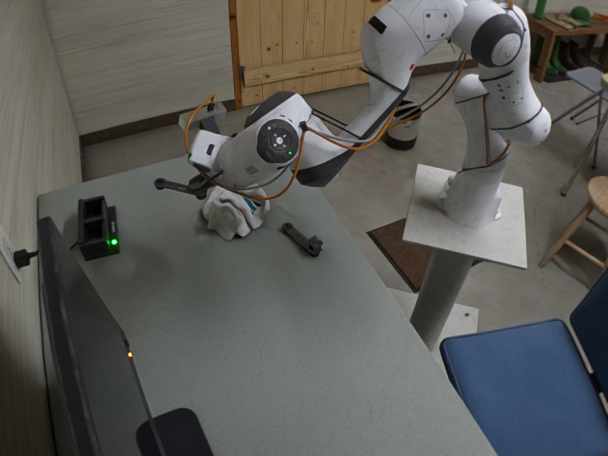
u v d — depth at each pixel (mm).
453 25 724
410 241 1207
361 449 783
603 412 1084
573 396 1119
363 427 813
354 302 1016
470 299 1939
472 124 1083
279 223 1186
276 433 804
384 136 2788
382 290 1040
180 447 766
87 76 2419
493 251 1182
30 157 1274
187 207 1222
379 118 784
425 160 2628
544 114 966
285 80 2975
